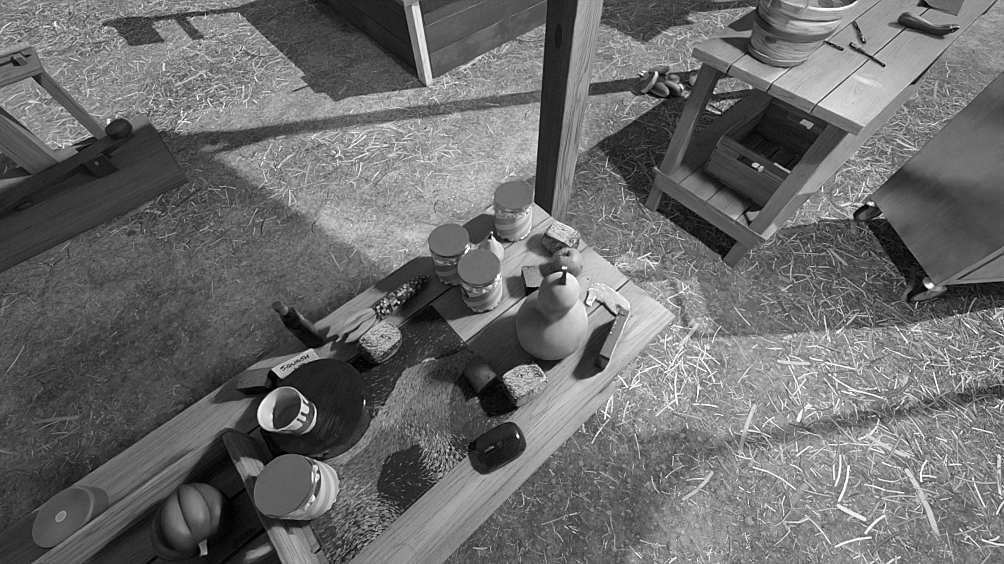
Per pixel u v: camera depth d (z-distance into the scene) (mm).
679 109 2496
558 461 1463
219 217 2116
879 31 1409
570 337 833
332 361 876
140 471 826
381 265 1932
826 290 1807
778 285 1826
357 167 2290
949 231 1568
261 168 2304
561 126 1207
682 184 1824
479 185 2194
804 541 1320
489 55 2857
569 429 1310
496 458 798
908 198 1715
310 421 765
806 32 1191
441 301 1020
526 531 1352
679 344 1688
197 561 733
